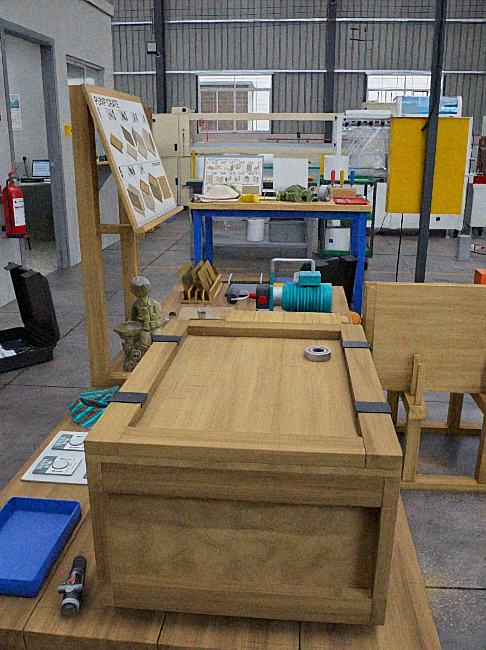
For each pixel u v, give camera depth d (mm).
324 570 710
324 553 703
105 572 720
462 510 2014
